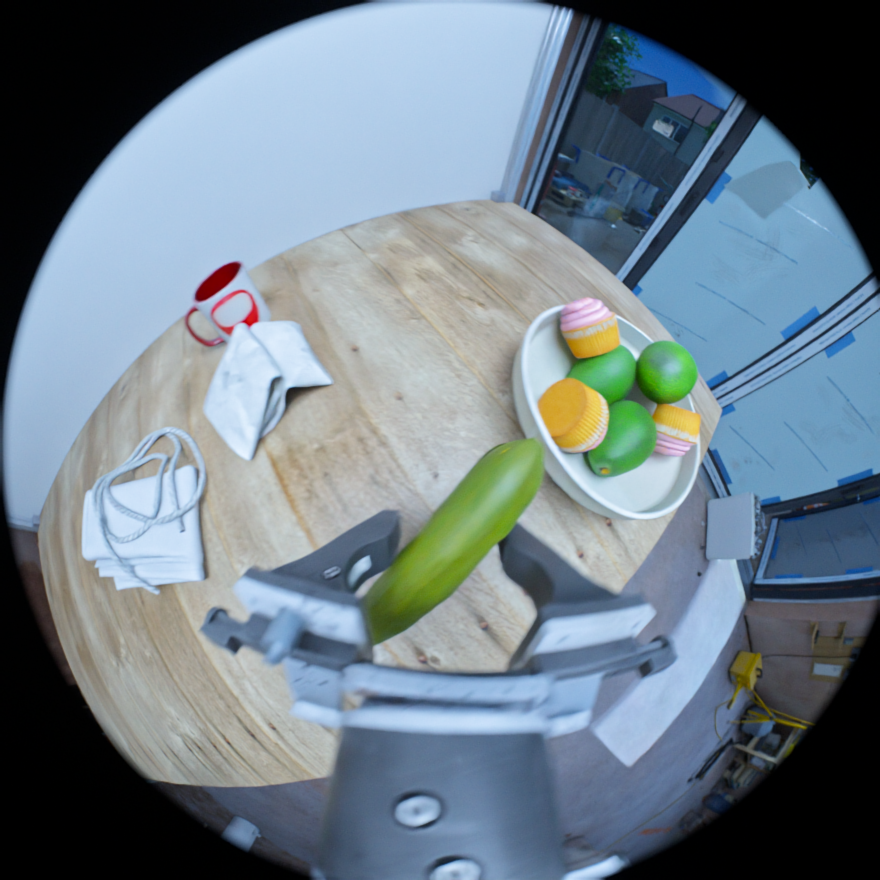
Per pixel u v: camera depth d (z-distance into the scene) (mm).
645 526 270
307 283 317
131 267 127
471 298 338
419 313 317
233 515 214
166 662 126
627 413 211
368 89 128
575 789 554
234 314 224
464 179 397
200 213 164
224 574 193
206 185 133
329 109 138
